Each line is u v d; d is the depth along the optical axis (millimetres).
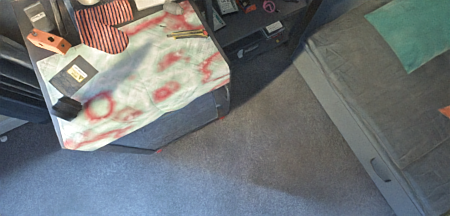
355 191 1450
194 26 751
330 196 1435
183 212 1372
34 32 659
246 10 1213
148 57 712
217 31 1190
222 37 1190
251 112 1567
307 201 1420
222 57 723
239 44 1403
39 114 1331
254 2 1261
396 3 1175
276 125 1548
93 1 750
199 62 715
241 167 1461
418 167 1094
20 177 1387
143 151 1176
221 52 729
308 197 1427
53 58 697
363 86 1198
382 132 1123
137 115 675
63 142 630
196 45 731
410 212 1205
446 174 1083
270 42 1598
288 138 1527
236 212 1385
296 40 1743
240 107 1573
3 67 903
